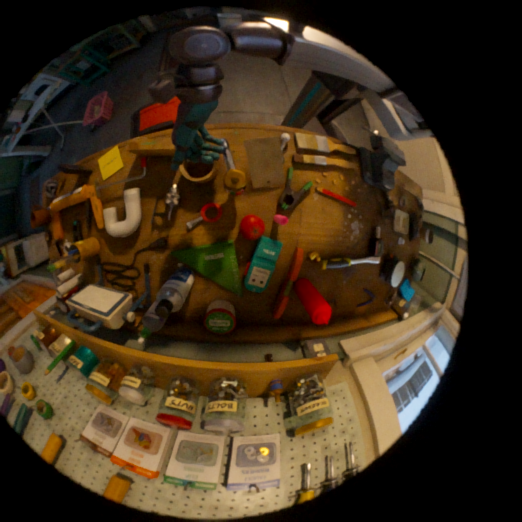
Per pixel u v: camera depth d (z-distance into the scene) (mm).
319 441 133
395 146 162
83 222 509
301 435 155
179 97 141
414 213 281
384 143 178
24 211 1596
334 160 329
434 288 332
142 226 486
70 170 340
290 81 748
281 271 477
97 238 522
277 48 51
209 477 94
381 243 353
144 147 337
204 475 99
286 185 382
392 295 419
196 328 553
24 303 593
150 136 388
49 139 1133
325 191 373
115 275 561
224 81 866
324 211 400
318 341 413
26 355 229
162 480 84
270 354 441
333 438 122
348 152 306
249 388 292
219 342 508
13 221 1622
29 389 142
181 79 109
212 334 523
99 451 106
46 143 1155
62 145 1169
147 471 91
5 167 812
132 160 419
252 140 305
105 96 792
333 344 423
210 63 87
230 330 498
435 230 310
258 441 168
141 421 208
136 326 553
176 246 494
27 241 1026
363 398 187
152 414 249
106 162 422
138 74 832
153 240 497
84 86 810
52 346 284
